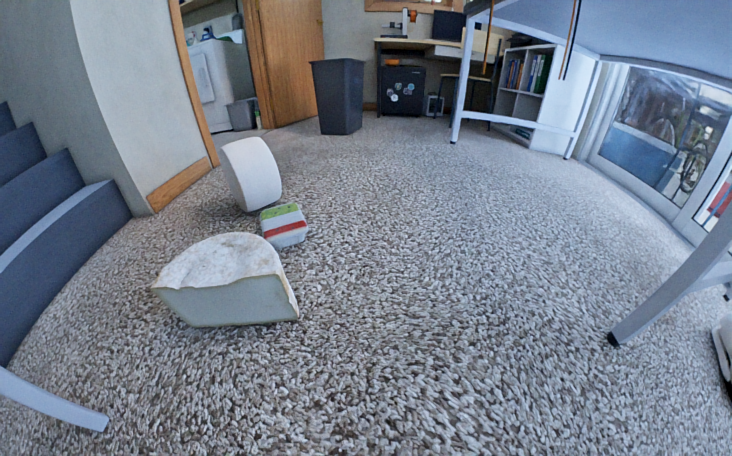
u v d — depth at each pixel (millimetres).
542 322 365
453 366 320
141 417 224
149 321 364
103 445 169
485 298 419
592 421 213
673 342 259
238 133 1783
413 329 375
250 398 281
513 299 412
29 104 292
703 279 149
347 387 302
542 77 1127
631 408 203
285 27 1365
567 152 1223
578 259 493
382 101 1954
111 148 502
